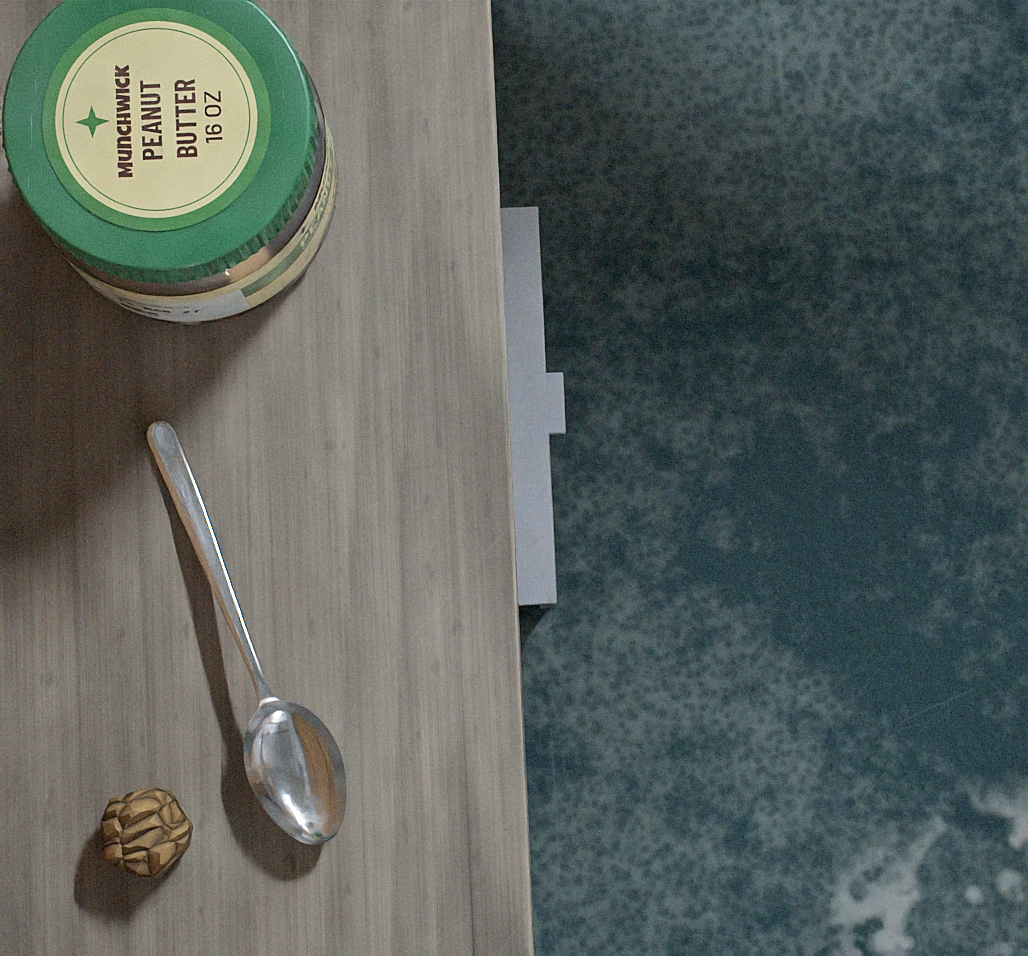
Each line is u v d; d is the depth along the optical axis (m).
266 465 0.799
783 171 1.757
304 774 0.786
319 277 0.805
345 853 0.785
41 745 0.789
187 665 0.792
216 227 0.724
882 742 1.713
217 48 0.730
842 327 1.745
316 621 0.793
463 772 0.788
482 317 0.804
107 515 0.797
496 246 0.806
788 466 1.734
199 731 0.789
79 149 0.727
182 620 0.793
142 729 0.790
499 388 0.801
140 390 0.801
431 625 0.793
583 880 1.704
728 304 1.747
